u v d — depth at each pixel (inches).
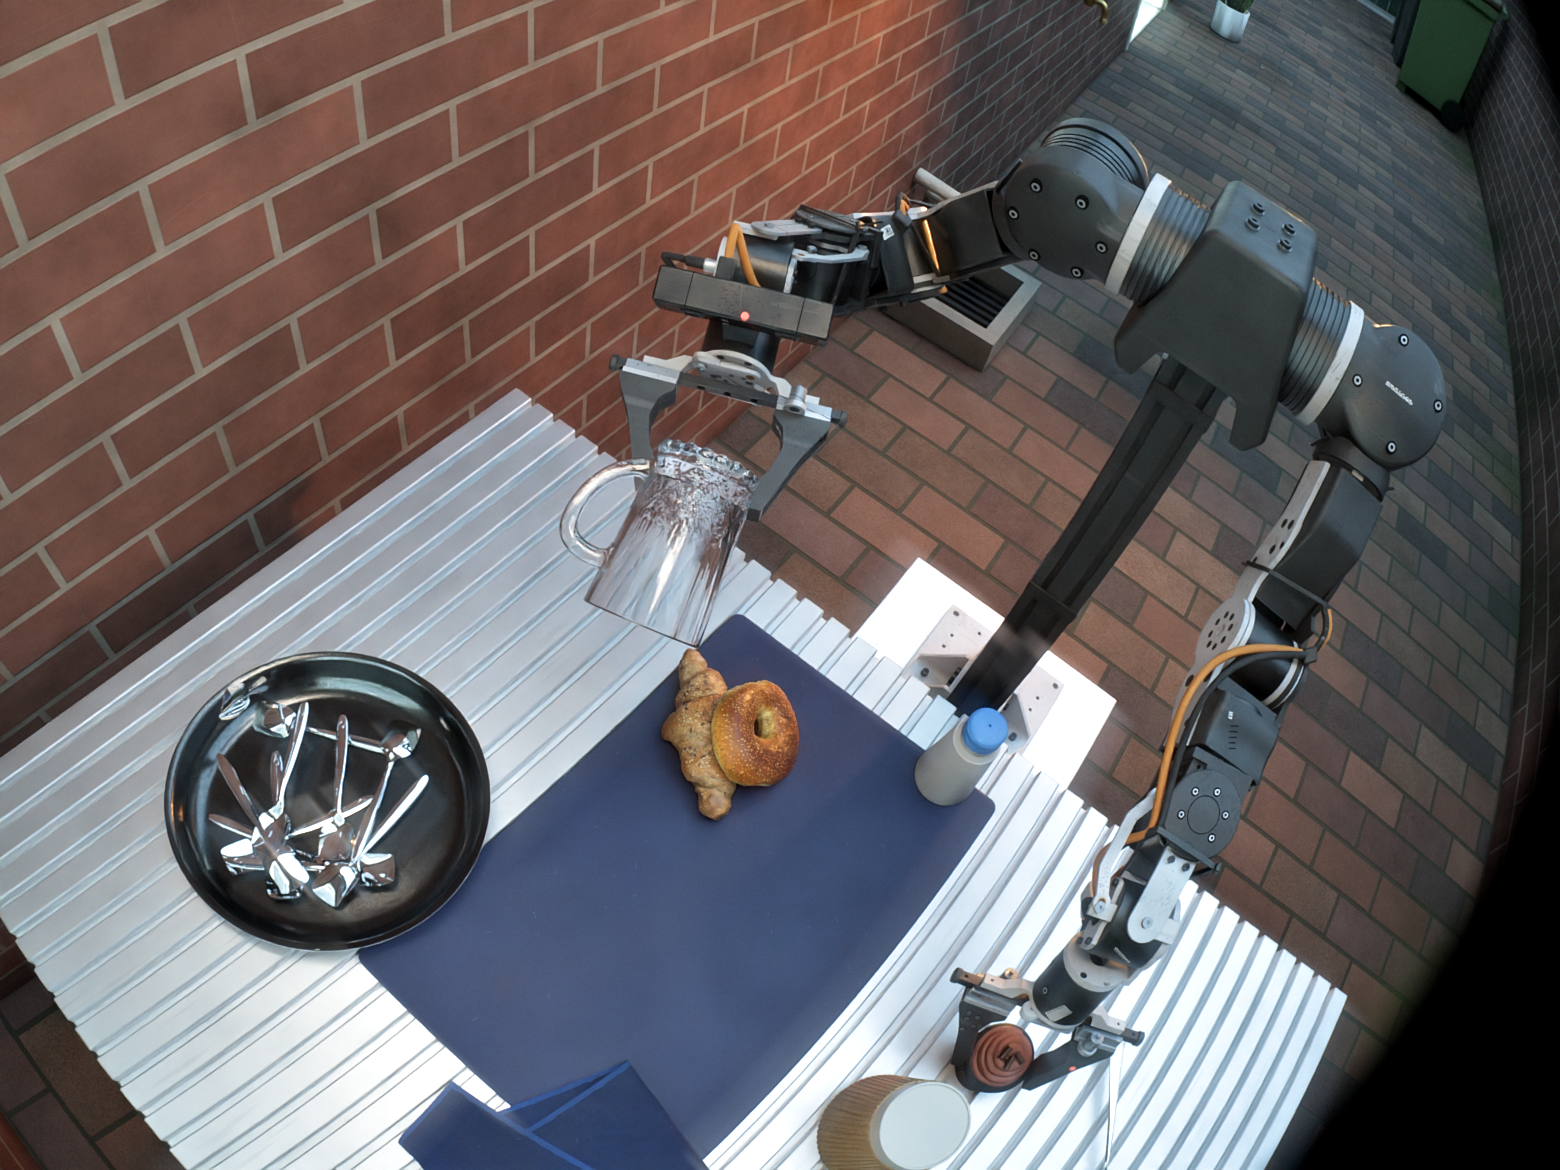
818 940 27.26
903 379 85.06
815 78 59.49
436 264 42.96
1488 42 135.06
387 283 41.30
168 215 31.14
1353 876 47.45
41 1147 40.75
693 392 71.70
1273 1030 21.44
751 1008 25.82
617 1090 23.85
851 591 70.13
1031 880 27.87
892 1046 24.42
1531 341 81.21
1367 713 57.03
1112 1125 20.32
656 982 26.65
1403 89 153.20
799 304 25.42
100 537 36.45
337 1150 22.63
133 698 33.61
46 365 30.46
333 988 26.55
